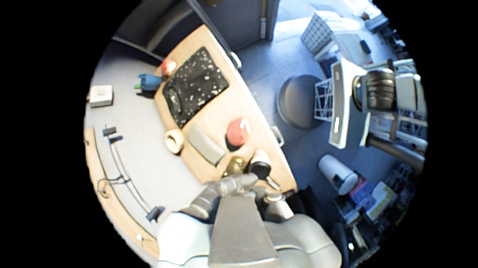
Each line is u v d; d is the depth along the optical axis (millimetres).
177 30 318
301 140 1220
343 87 252
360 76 213
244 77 1090
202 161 383
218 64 296
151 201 151
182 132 360
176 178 312
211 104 329
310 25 591
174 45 427
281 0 693
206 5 246
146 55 260
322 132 1181
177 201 250
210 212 54
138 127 217
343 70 230
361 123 263
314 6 642
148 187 171
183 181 337
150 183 187
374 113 227
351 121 266
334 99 315
